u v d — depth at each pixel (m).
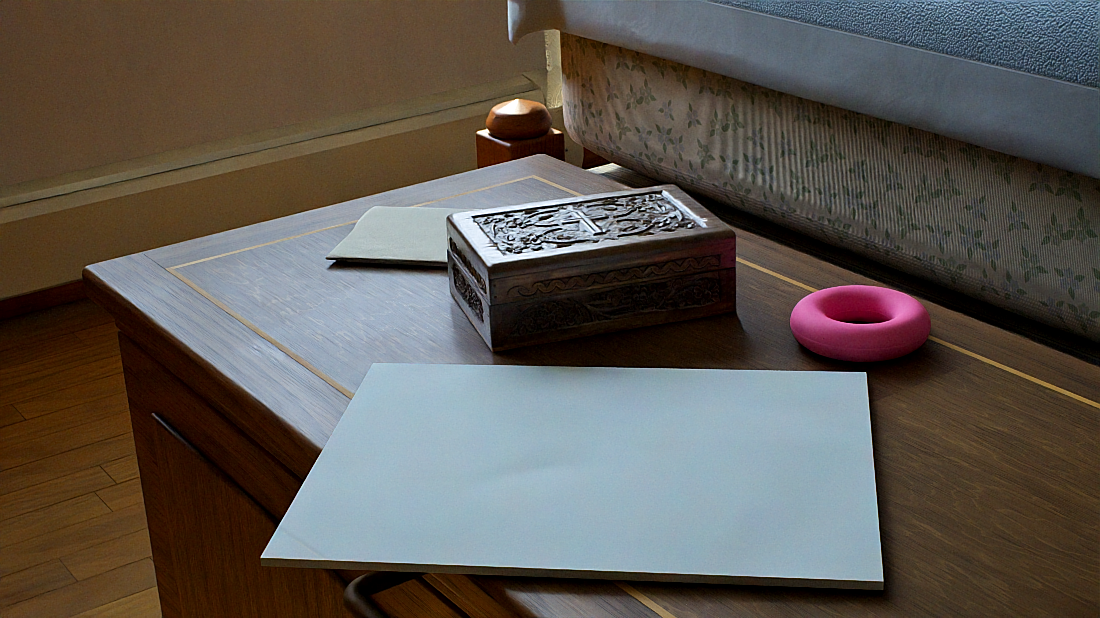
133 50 2.268
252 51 2.370
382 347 0.911
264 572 0.939
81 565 1.643
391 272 1.019
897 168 1.140
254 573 0.954
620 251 0.898
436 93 2.566
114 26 2.242
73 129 2.252
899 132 1.130
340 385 0.867
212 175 2.320
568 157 2.670
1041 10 0.996
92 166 2.283
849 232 1.199
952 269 1.123
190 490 1.014
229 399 0.884
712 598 0.661
